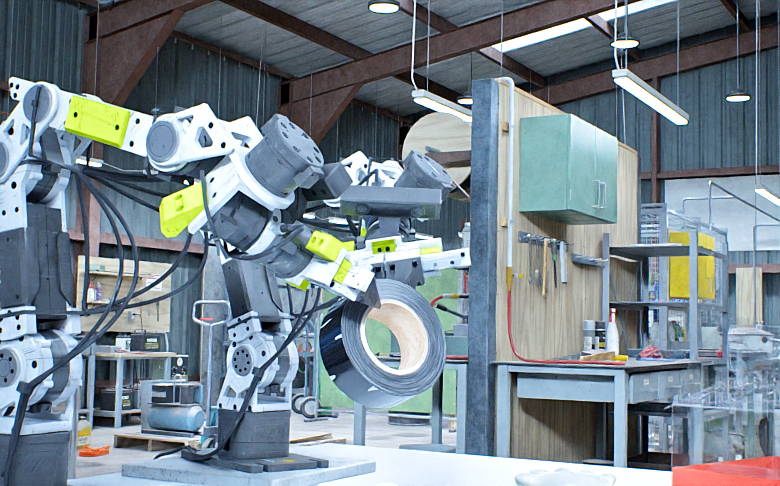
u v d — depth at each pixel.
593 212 5.314
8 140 1.161
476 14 13.236
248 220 1.038
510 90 5.007
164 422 8.865
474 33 12.996
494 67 15.417
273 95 14.221
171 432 8.801
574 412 5.781
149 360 12.039
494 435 4.853
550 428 5.465
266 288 1.552
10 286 1.145
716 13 14.365
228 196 1.010
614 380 4.693
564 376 4.807
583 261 5.930
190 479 1.418
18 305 1.140
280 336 1.530
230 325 1.522
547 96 16.011
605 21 14.030
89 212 11.014
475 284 4.856
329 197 1.074
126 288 11.432
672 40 15.257
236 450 1.484
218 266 12.800
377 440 9.857
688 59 15.006
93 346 10.271
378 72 13.629
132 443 8.999
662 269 9.176
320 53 13.927
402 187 1.360
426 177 1.341
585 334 5.768
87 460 8.016
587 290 6.004
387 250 1.291
